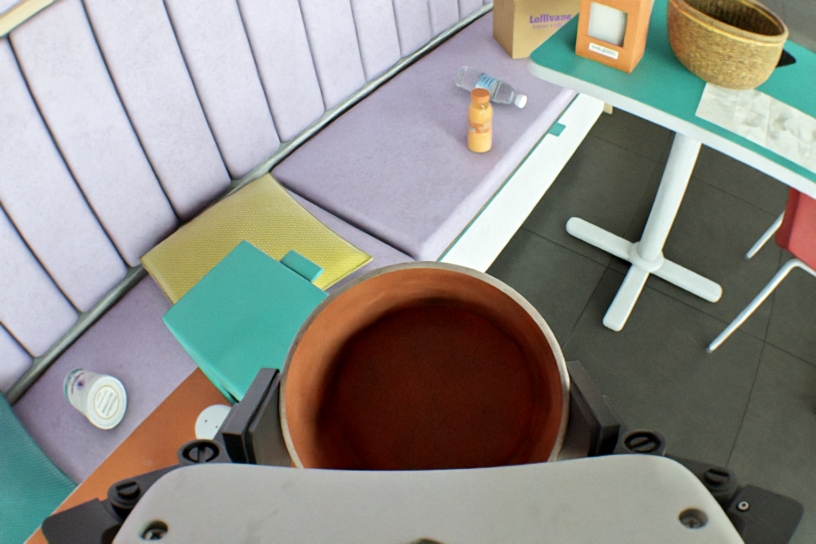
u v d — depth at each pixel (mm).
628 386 1207
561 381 126
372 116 1343
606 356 1283
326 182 1167
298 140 1301
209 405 483
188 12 906
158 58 886
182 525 58
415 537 59
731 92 856
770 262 1435
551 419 137
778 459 947
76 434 706
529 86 1411
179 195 1032
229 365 323
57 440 689
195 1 910
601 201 1706
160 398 780
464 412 197
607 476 70
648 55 959
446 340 209
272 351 331
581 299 1427
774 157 713
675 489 63
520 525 61
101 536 69
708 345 1240
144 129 912
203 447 103
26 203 723
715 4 936
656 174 1787
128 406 763
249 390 126
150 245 1001
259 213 964
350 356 202
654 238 1362
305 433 140
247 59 1067
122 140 873
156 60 884
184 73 950
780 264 1422
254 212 967
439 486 72
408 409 200
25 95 673
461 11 1695
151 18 842
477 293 159
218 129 1072
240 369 321
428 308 207
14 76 641
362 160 1215
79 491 387
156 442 446
